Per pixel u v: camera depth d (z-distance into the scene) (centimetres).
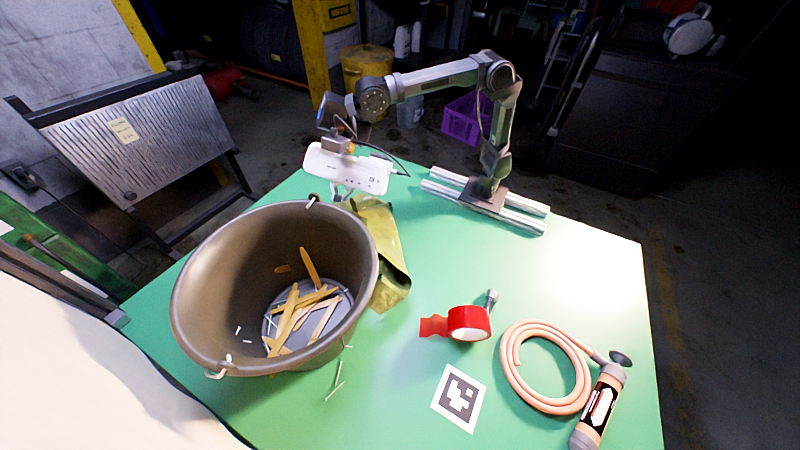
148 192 124.4
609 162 190.8
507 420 50.8
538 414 51.7
